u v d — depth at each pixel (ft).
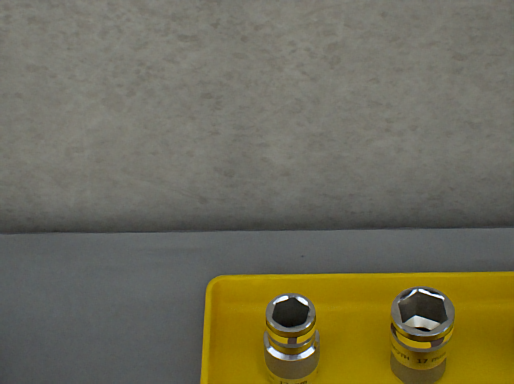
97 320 1.693
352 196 1.845
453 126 1.731
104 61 1.654
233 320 1.670
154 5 1.580
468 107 1.703
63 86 1.690
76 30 1.614
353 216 1.879
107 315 1.698
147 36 1.619
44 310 1.709
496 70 1.650
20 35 1.623
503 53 1.628
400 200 1.849
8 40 1.630
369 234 1.775
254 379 1.602
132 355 1.650
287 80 1.672
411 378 1.561
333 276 1.636
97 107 1.718
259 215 1.882
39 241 1.795
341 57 1.639
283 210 1.872
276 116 1.724
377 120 1.725
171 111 1.721
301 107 1.710
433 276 1.629
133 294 1.721
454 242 1.757
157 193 1.849
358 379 1.595
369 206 1.861
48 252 1.782
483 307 1.663
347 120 1.726
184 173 1.815
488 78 1.661
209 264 1.752
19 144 1.777
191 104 1.710
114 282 1.738
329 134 1.748
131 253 1.771
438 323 1.562
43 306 1.712
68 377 1.630
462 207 1.858
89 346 1.663
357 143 1.760
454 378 1.589
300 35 1.612
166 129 1.748
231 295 1.668
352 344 1.633
